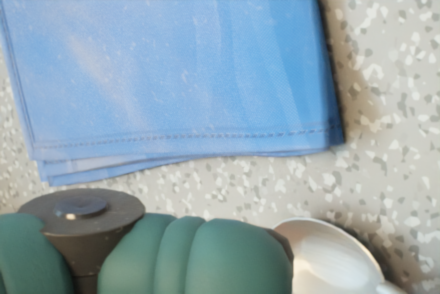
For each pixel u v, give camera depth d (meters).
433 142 0.228
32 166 0.359
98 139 0.312
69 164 0.332
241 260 0.096
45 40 0.320
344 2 0.236
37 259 0.096
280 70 0.244
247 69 0.252
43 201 0.106
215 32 0.261
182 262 0.097
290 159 0.262
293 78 0.241
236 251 0.097
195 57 0.269
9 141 0.366
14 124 0.361
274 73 0.245
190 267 0.097
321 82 0.237
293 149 0.245
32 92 0.332
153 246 0.098
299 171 0.261
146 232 0.100
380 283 0.239
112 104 0.301
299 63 0.240
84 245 0.097
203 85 0.269
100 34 0.299
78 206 0.104
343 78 0.242
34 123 0.337
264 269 0.097
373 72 0.235
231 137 0.266
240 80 0.255
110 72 0.298
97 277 0.099
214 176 0.287
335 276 0.258
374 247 0.249
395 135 0.235
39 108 0.332
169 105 0.281
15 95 0.340
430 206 0.233
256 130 0.255
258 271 0.096
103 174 0.321
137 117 0.294
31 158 0.345
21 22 0.326
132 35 0.287
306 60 0.239
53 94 0.323
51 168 0.341
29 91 0.333
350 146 0.246
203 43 0.266
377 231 0.247
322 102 0.237
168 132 0.286
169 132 0.285
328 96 0.243
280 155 0.253
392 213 0.242
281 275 0.098
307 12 0.237
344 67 0.241
